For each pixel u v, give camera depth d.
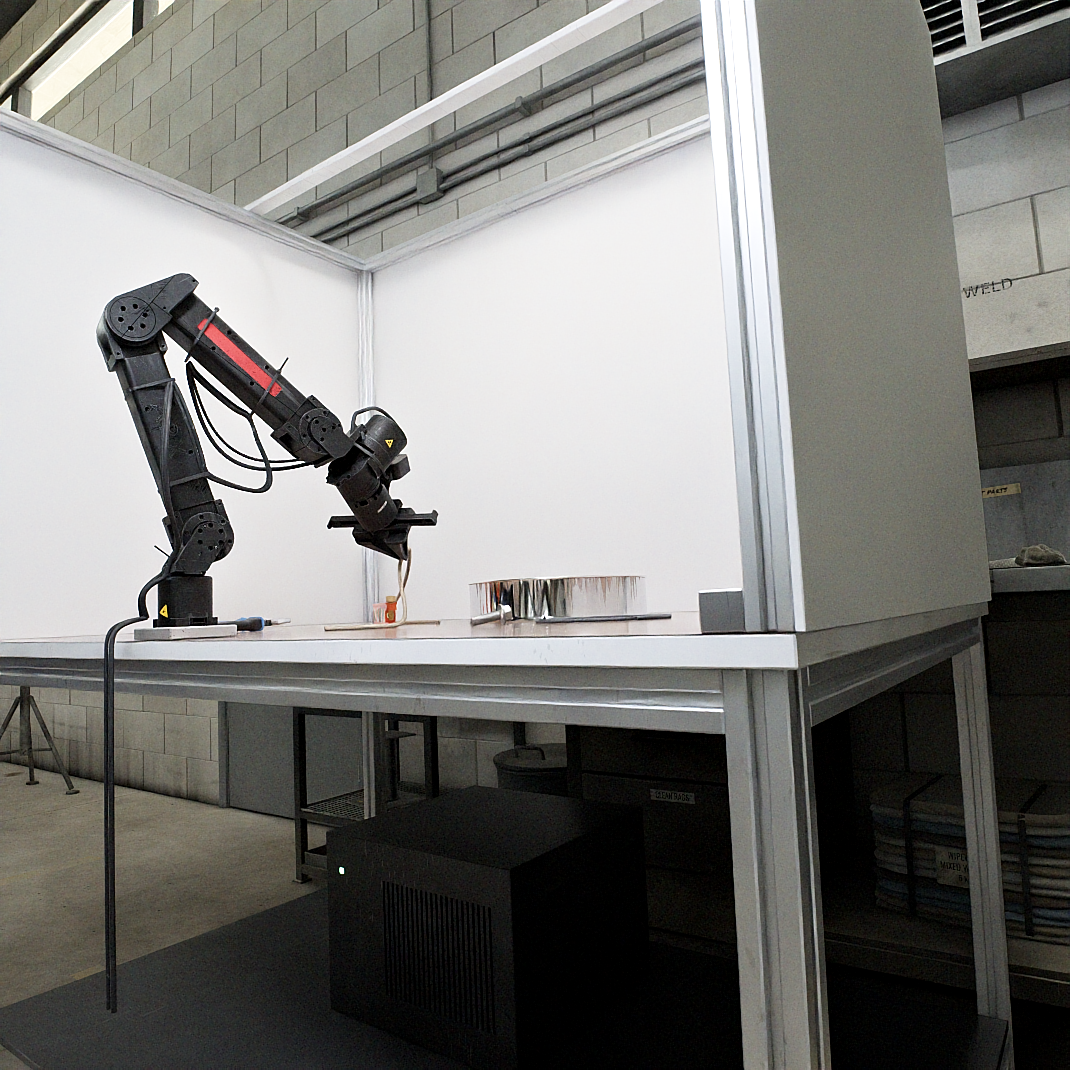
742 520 0.470
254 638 0.811
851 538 0.546
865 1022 1.144
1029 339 1.892
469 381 1.884
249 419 1.017
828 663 0.530
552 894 1.130
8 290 1.403
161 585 0.903
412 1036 1.147
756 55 0.480
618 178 1.664
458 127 3.015
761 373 0.468
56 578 1.429
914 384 0.814
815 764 1.739
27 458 1.407
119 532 1.532
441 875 1.130
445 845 1.182
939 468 0.899
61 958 2.008
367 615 2.016
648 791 1.668
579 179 1.687
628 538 1.605
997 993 1.134
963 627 1.051
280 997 1.299
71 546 1.456
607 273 1.668
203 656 0.802
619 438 1.629
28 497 1.403
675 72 2.470
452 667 0.614
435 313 1.963
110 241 1.565
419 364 1.987
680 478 1.543
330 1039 1.163
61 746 4.569
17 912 2.343
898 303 0.783
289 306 1.916
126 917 2.286
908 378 0.788
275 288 1.886
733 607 0.472
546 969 1.103
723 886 1.563
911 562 0.713
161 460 0.849
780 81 0.511
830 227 0.582
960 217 1.994
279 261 1.903
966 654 1.195
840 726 1.941
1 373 1.383
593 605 1.124
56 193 1.485
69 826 3.350
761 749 0.475
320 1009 1.255
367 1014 1.205
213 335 0.953
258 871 2.680
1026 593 1.309
